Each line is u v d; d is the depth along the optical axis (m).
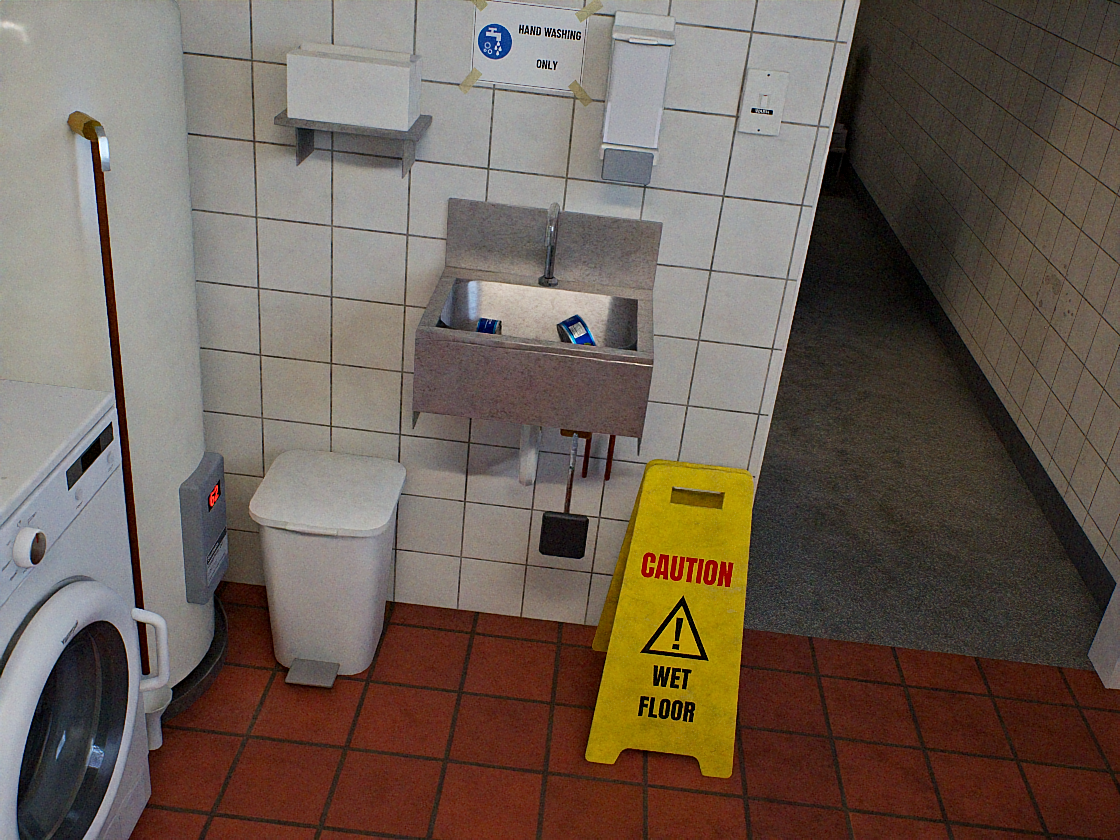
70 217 1.720
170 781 2.106
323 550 2.231
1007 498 3.387
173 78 1.813
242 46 2.077
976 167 4.303
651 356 1.951
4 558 1.391
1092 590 2.968
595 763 2.256
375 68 1.942
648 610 2.181
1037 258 3.608
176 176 1.878
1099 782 2.352
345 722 2.287
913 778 2.308
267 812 2.065
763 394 2.337
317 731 2.257
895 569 2.985
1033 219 3.680
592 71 2.057
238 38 2.070
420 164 2.158
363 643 2.371
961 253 4.359
